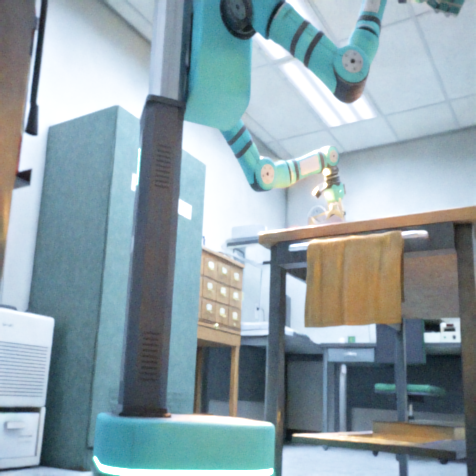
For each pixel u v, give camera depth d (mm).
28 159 3240
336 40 4133
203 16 1478
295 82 4693
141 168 1432
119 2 3881
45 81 3389
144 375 1322
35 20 1125
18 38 927
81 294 2942
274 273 1976
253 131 5608
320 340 5708
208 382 4547
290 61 4405
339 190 2072
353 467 3581
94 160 3090
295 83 4707
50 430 2873
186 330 3465
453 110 5010
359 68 1333
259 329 4383
